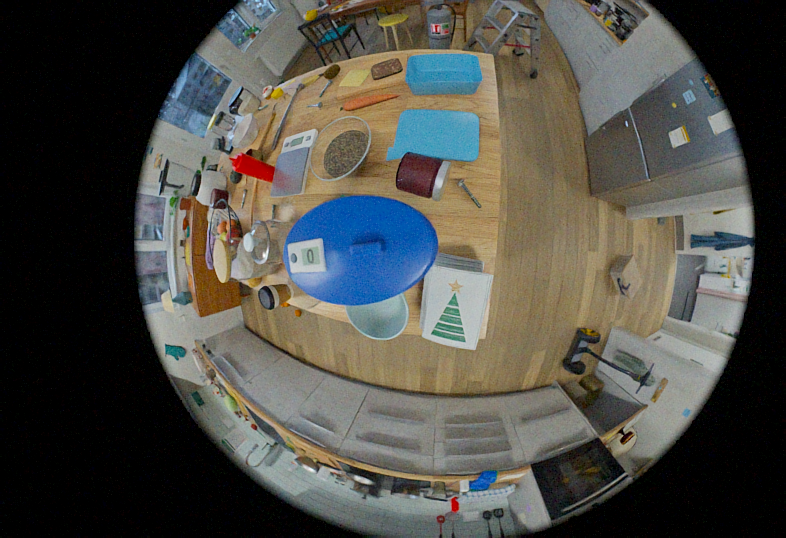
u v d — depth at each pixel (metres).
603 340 1.288
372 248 0.145
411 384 1.286
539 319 1.298
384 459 0.498
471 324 0.301
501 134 1.327
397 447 0.605
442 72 0.419
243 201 0.405
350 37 1.367
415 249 0.163
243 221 0.413
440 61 0.384
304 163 0.390
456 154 0.404
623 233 1.310
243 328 1.184
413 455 0.572
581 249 1.308
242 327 1.241
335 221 0.163
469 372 1.292
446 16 0.765
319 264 0.157
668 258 1.302
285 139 0.402
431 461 0.535
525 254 1.308
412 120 0.406
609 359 1.156
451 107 0.418
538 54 1.009
